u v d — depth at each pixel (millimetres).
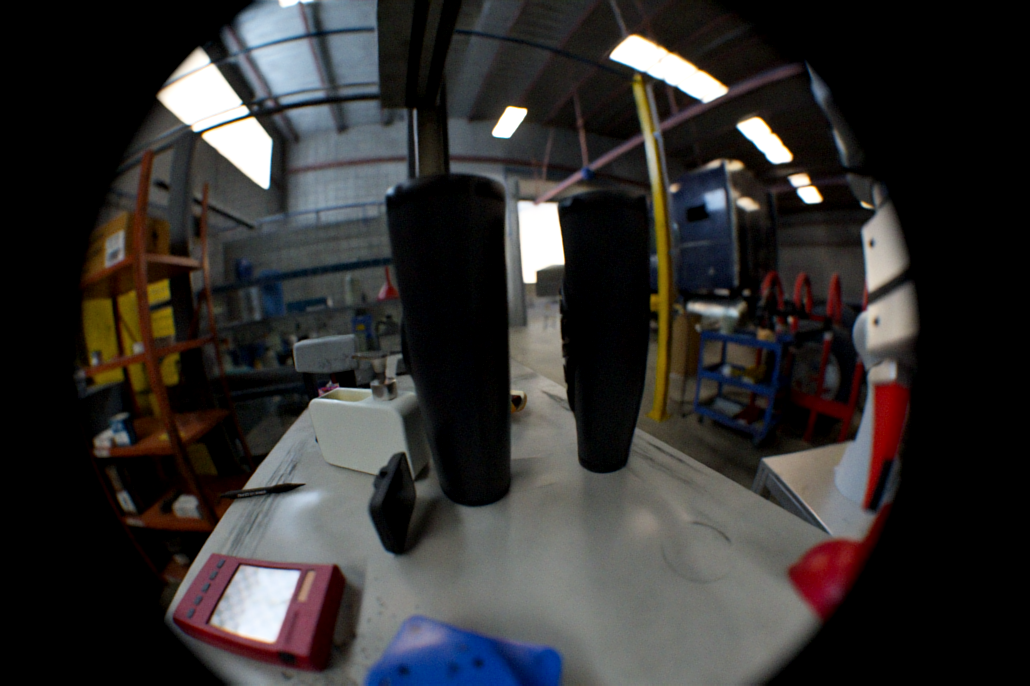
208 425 831
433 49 468
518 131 8617
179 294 863
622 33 3996
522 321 10051
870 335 80
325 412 350
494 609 170
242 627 102
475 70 5526
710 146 9240
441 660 100
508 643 123
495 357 264
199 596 107
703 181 3776
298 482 331
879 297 71
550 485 322
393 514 229
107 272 408
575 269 286
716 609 127
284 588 149
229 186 3885
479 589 190
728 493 243
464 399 257
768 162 8593
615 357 282
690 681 83
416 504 301
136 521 531
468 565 215
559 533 245
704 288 4318
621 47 4495
